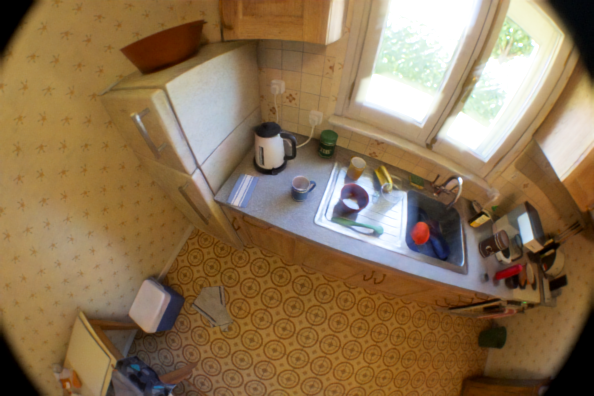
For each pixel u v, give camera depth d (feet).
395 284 3.112
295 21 1.208
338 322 4.097
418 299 3.582
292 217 2.586
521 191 1.895
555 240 1.468
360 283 3.858
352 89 2.451
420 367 3.035
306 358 3.540
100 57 1.301
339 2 1.151
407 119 2.446
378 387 2.888
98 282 2.258
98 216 2.230
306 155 3.288
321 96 2.798
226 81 2.096
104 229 2.400
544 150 0.957
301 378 3.206
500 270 1.933
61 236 1.453
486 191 2.272
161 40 1.254
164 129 1.540
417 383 2.732
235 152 3.049
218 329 3.854
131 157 2.706
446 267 2.106
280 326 4.031
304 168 3.108
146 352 3.046
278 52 2.399
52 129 1.029
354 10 1.520
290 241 3.196
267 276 4.794
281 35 1.361
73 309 1.513
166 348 3.279
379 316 4.127
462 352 2.959
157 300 3.194
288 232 2.521
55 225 1.333
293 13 1.162
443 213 2.951
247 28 1.373
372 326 3.978
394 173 3.134
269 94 3.130
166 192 3.545
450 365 2.810
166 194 3.703
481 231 2.440
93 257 2.158
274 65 2.614
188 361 3.189
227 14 1.267
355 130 2.806
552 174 1.151
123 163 2.563
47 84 0.685
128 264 3.119
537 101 0.830
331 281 4.753
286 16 1.193
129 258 3.139
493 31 0.743
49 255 1.182
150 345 3.210
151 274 3.951
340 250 2.334
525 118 1.141
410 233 2.853
